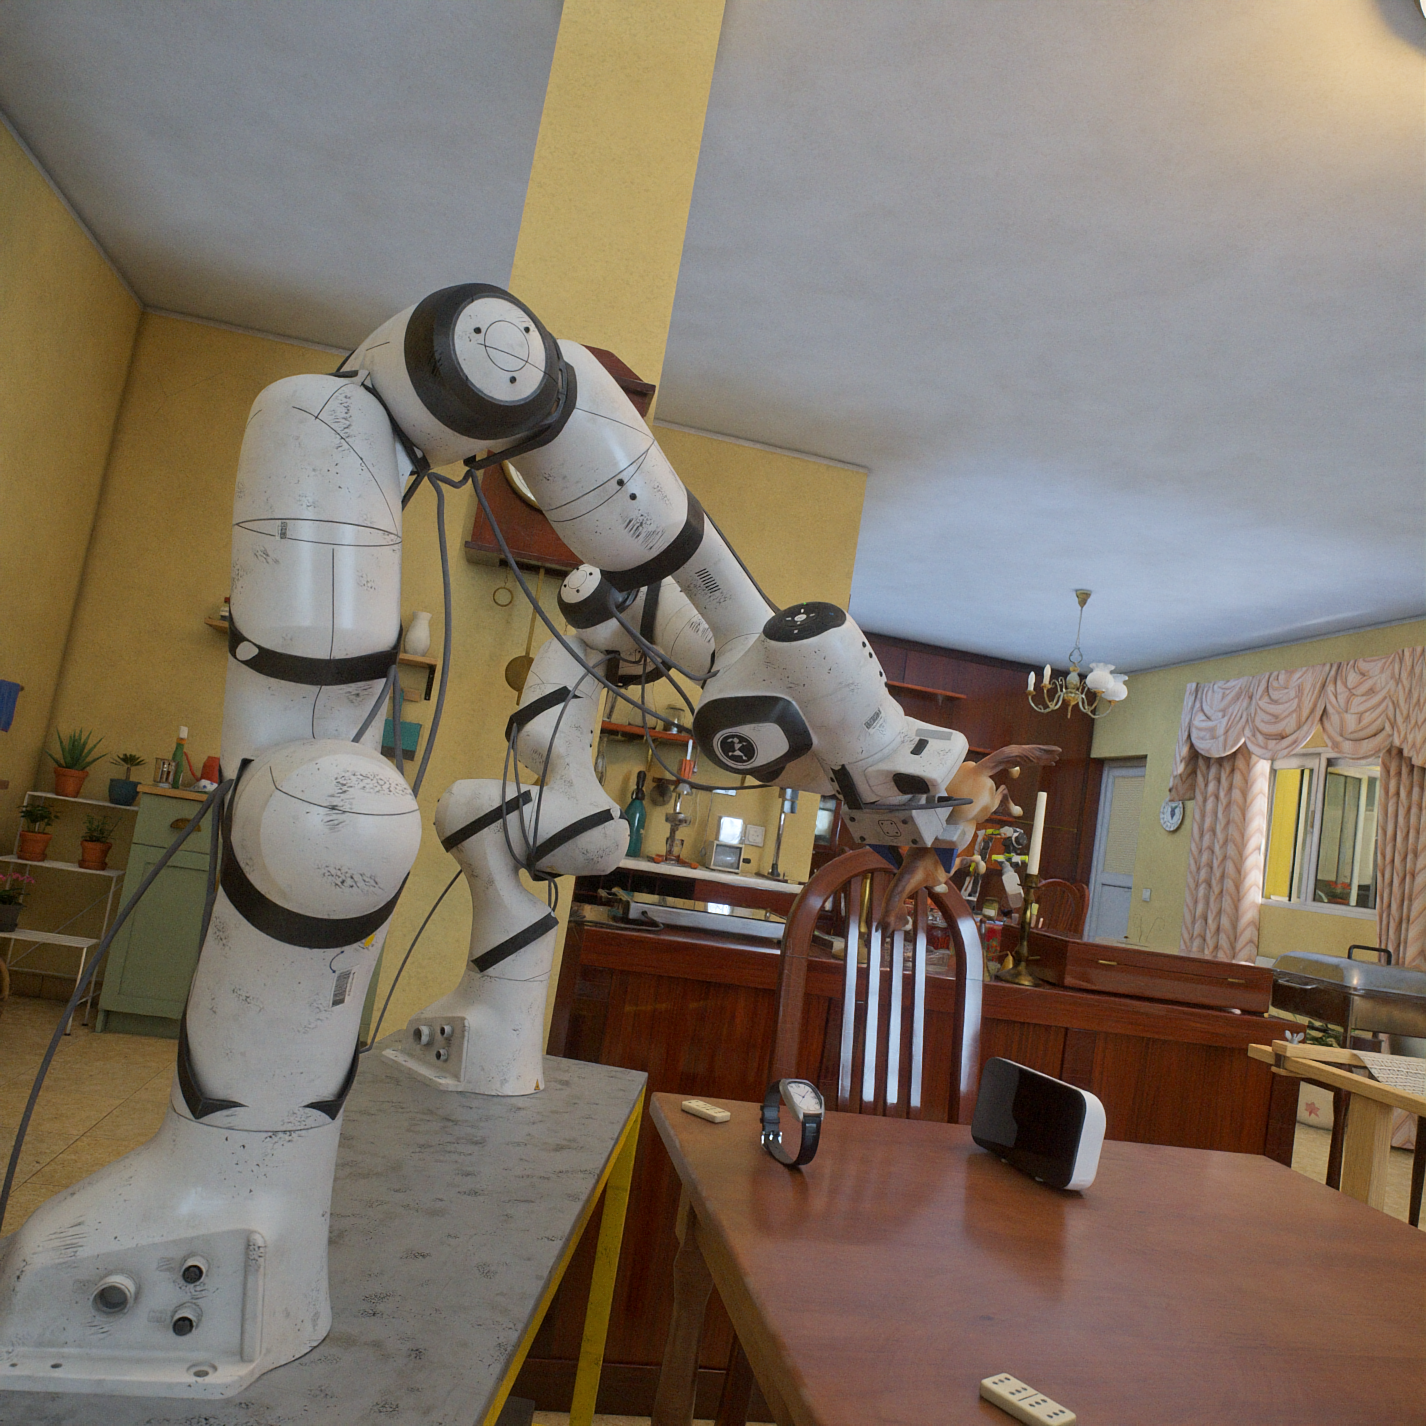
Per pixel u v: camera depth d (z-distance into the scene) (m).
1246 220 2.572
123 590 4.048
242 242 3.497
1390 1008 2.273
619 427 0.815
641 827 4.200
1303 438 3.698
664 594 1.432
